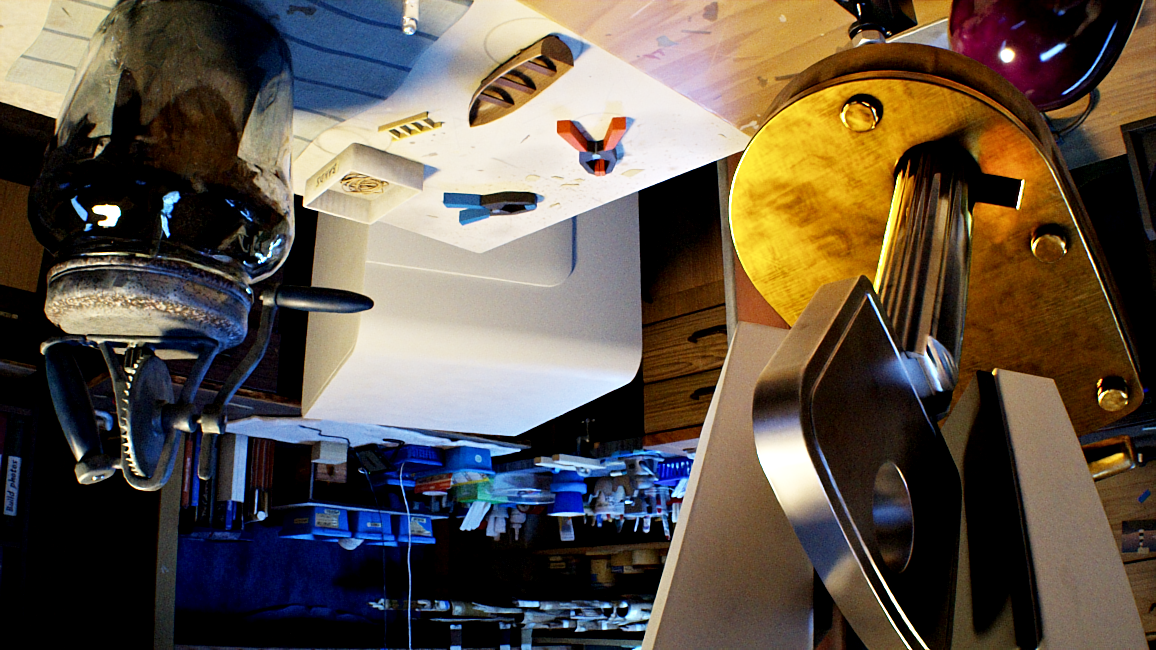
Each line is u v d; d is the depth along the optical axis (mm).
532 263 1194
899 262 91
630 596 2829
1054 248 106
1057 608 69
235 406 2077
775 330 89
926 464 79
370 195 900
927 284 86
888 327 78
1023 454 81
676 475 2654
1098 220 2287
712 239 2215
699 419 2135
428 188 892
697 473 81
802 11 579
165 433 537
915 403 80
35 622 2280
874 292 77
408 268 1129
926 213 96
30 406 2167
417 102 735
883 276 91
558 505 2631
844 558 64
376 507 2659
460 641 2828
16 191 2185
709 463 77
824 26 594
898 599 69
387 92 716
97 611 2425
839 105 108
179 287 515
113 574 2463
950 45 484
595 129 780
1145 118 673
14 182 2184
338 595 2886
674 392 2205
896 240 95
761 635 66
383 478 2755
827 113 109
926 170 102
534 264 1194
